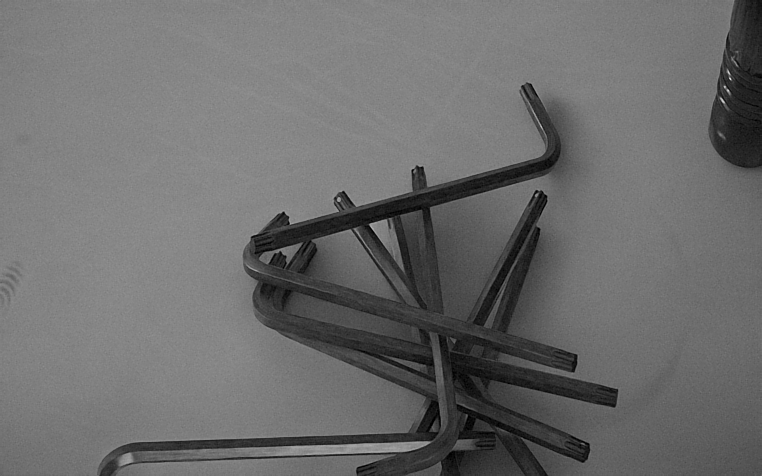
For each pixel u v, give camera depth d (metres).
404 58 0.628
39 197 0.594
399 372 0.540
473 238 0.588
